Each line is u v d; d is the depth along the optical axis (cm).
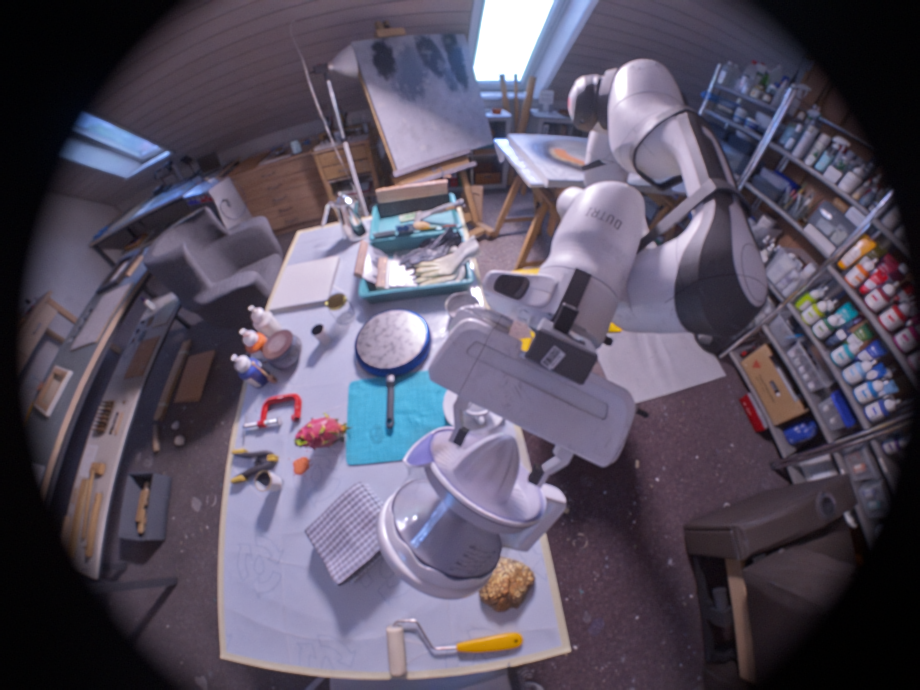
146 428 126.5
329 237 107.4
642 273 22.9
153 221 220.7
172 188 178.9
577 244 22.8
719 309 16.3
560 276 22.4
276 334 70.0
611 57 154.1
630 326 27.7
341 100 187.0
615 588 89.5
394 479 56.2
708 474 113.0
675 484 112.6
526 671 72.4
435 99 148.2
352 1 93.4
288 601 39.9
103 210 165.3
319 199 219.4
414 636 38.2
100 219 163.4
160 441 122.7
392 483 55.7
